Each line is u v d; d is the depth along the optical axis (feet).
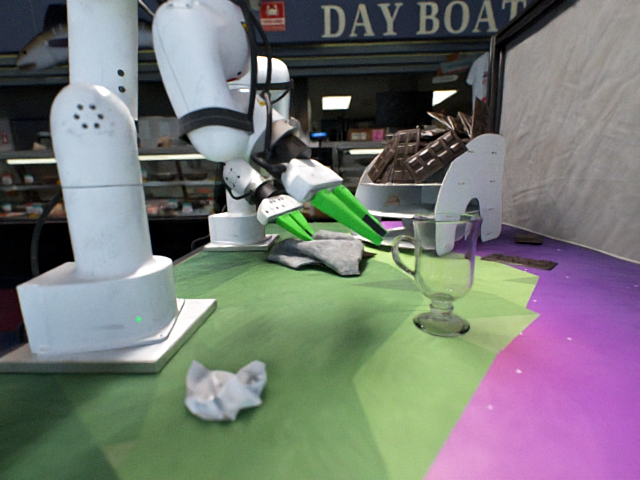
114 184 1.188
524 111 3.535
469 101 24.074
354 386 1.020
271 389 1.016
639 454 0.752
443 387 1.003
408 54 12.883
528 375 1.050
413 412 0.902
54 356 1.152
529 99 3.442
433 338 1.300
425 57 13.780
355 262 2.117
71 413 0.935
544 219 3.211
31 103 18.192
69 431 0.868
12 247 11.106
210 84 1.174
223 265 2.462
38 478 0.733
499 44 3.813
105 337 1.193
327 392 0.995
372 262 2.431
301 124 18.261
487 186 2.919
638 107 2.198
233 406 0.902
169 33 1.134
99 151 1.144
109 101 1.156
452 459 0.752
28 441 0.839
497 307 1.575
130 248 1.253
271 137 1.333
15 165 12.336
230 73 1.343
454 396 0.962
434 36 11.255
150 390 1.028
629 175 2.272
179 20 1.124
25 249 11.115
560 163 2.966
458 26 11.183
